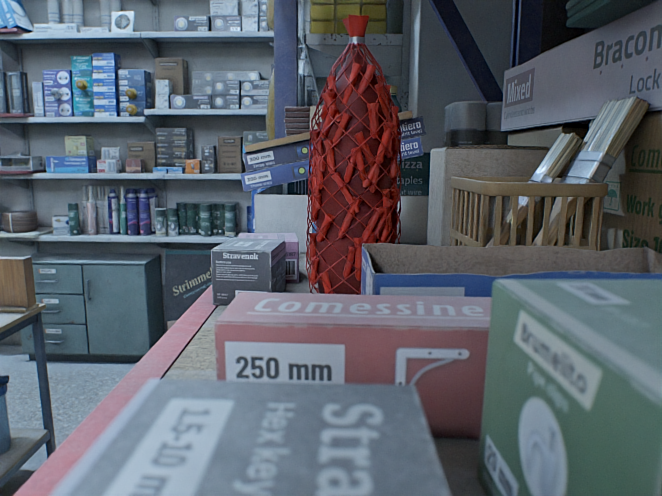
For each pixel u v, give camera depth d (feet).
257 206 2.479
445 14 3.665
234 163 10.608
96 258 10.972
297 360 0.861
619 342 0.468
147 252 11.618
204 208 10.515
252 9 9.741
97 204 10.955
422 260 1.395
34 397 9.476
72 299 10.745
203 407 0.524
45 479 0.748
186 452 0.445
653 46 1.407
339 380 0.864
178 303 11.258
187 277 11.242
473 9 4.147
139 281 10.648
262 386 0.573
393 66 4.724
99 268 10.611
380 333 0.844
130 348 10.924
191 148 10.847
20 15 9.915
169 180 11.311
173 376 1.113
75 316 10.813
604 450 0.430
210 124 11.076
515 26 3.774
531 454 0.580
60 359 11.167
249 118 11.041
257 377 0.870
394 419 0.503
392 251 1.390
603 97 1.675
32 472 7.215
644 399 0.376
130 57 10.843
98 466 0.420
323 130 1.514
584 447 0.463
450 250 1.390
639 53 1.474
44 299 10.754
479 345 0.840
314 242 1.638
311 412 0.515
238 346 0.861
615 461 0.413
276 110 3.763
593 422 0.448
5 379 6.448
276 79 3.723
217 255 1.614
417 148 2.967
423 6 4.150
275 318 0.874
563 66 1.973
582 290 0.653
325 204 1.560
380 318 0.879
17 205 11.466
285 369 0.865
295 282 1.932
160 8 10.652
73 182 11.352
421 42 4.201
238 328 0.855
